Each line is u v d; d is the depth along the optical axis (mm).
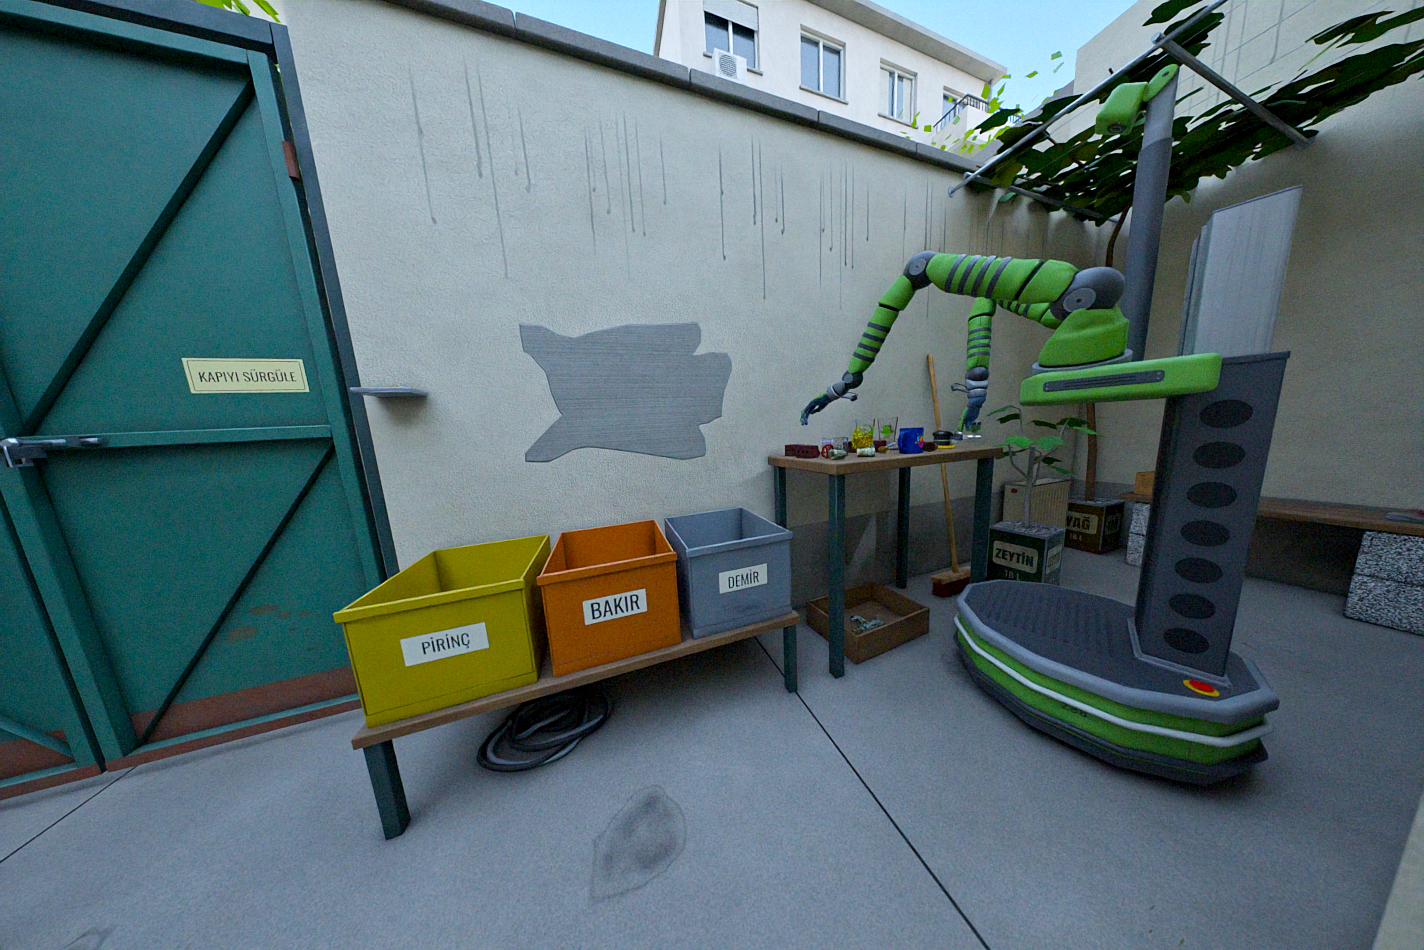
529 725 1001
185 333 895
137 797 889
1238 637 1267
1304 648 1192
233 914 650
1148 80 1201
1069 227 1993
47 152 784
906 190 1557
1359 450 1434
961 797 783
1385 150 1328
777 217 1357
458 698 783
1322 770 797
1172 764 747
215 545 967
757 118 1280
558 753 932
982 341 1317
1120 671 820
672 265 1241
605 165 1125
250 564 998
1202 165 1621
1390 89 1308
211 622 984
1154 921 577
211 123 865
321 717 1075
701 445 1367
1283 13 1489
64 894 694
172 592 948
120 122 815
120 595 915
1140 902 601
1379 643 1196
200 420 925
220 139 868
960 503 1966
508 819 789
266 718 1039
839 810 771
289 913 647
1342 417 1460
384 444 1017
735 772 869
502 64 999
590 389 1196
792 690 1120
